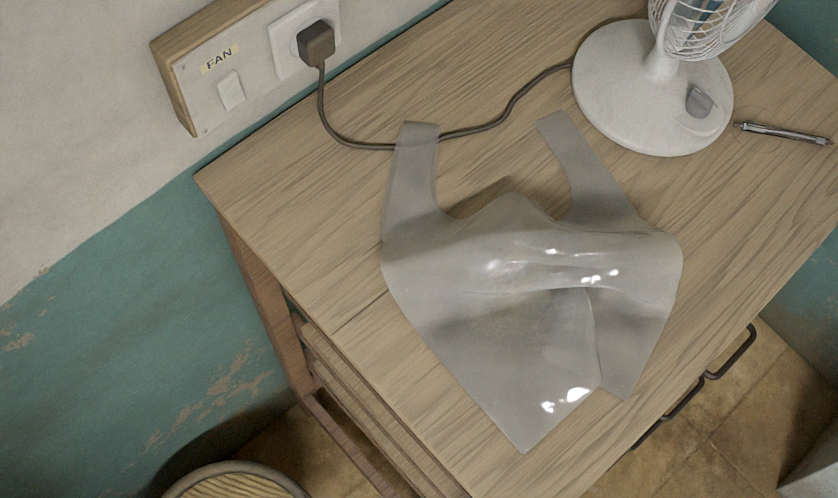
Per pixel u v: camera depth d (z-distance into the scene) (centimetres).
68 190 80.8
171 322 117.1
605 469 80.2
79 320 99.1
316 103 99.0
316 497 178.4
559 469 80.2
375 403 133.6
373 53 102.7
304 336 141.4
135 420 131.8
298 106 98.8
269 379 163.2
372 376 84.1
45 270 87.1
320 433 184.9
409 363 84.8
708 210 93.8
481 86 100.7
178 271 108.4
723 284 89.6
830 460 157.3
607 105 97.4
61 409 111.3
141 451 142.9
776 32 106.8
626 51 100.0
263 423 180.8
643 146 95.8
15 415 103.1
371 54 102.6
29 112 69.4
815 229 93.0
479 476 79.7
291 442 183.8
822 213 94.1
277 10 77.9
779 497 179.5
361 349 85.3
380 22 100.0
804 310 183.3
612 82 98.3
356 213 92.4
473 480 79.5
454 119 98.4
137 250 97.9
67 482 129.6
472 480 79.5
